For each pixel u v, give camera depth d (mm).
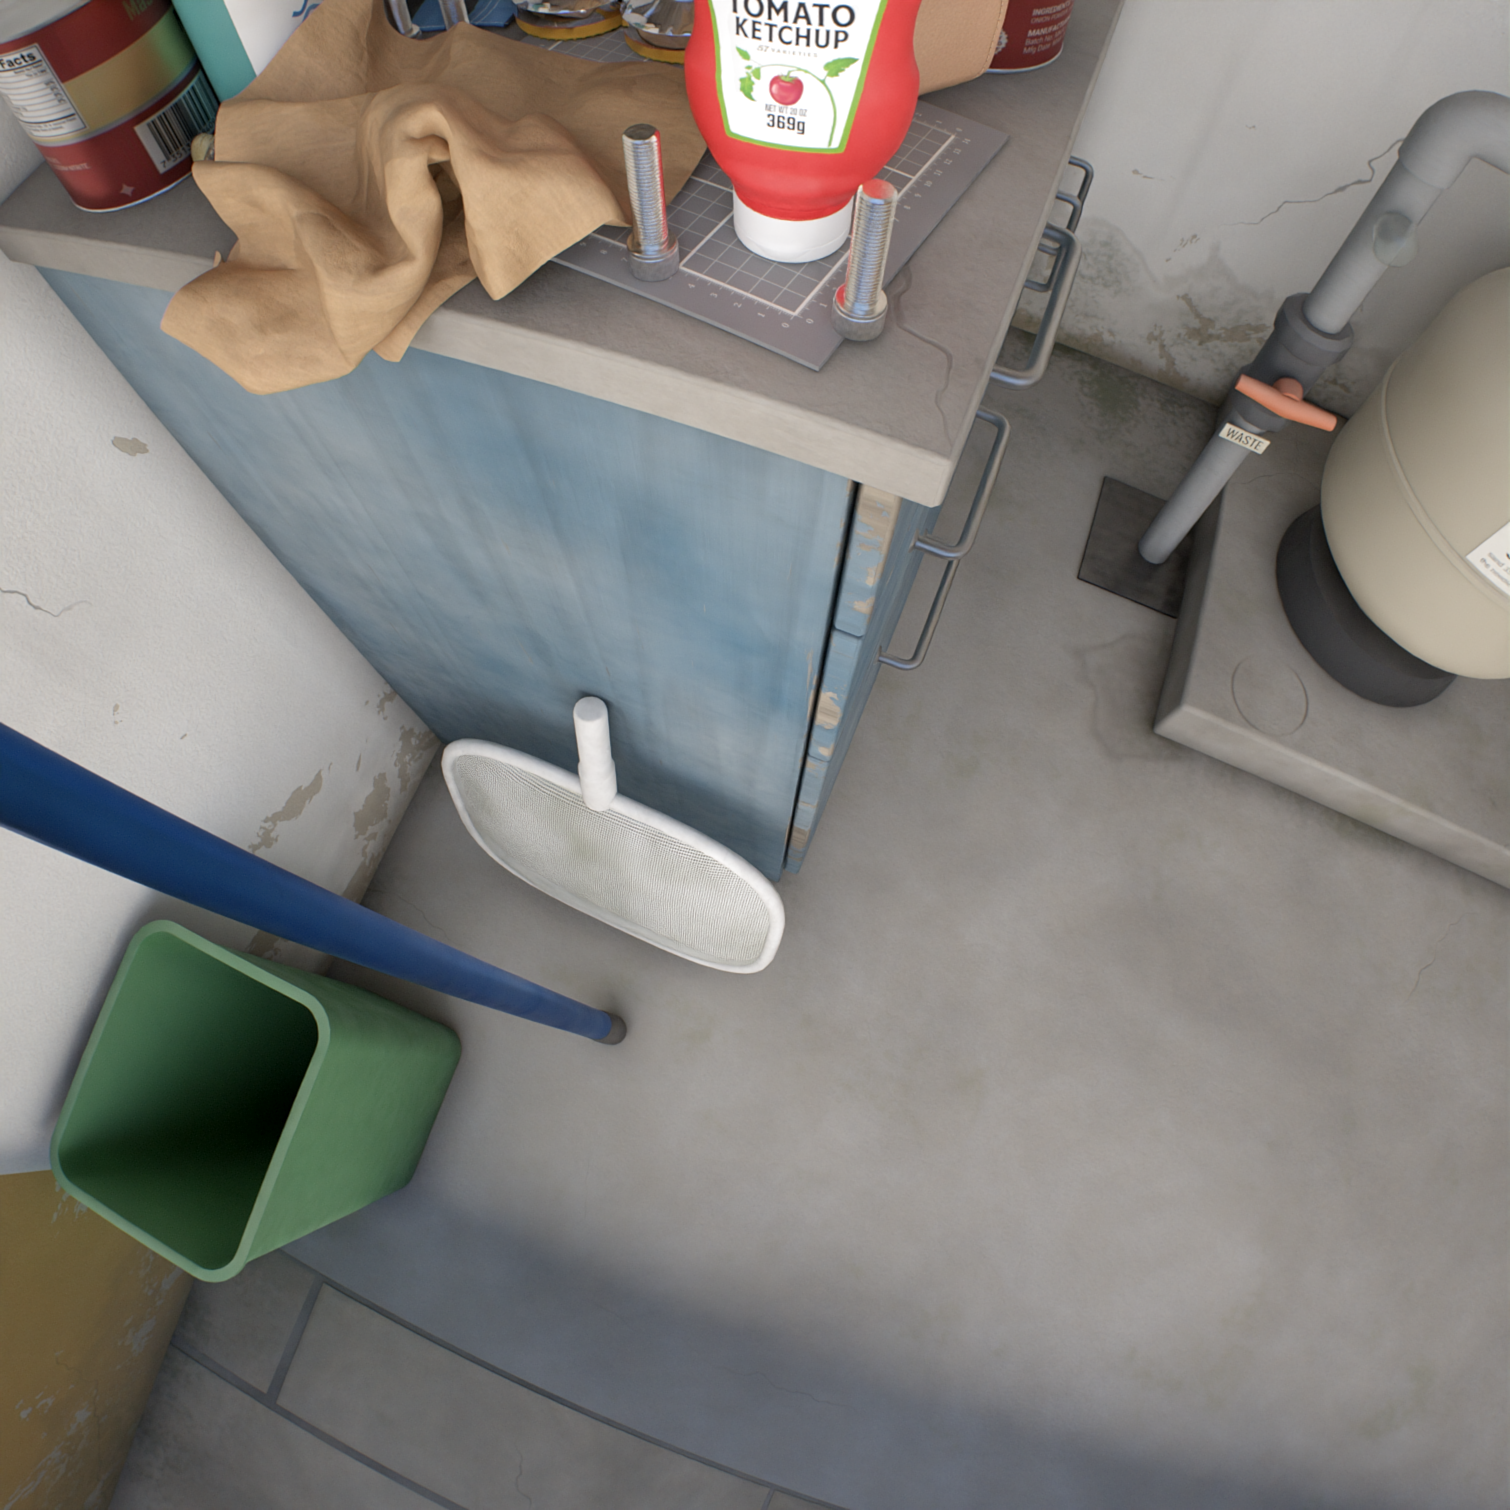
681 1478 885
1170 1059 1039
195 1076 786
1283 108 870
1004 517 1277
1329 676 1094
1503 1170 975
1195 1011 1057
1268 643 1108
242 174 274
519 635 646
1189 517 1132
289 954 964
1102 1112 1020
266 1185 608
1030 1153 1006
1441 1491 838
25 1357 646
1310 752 1060
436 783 1148
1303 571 1083
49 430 448
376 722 984
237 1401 895
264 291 296
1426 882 1106
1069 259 446
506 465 421
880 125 250
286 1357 919
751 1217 985
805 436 302
